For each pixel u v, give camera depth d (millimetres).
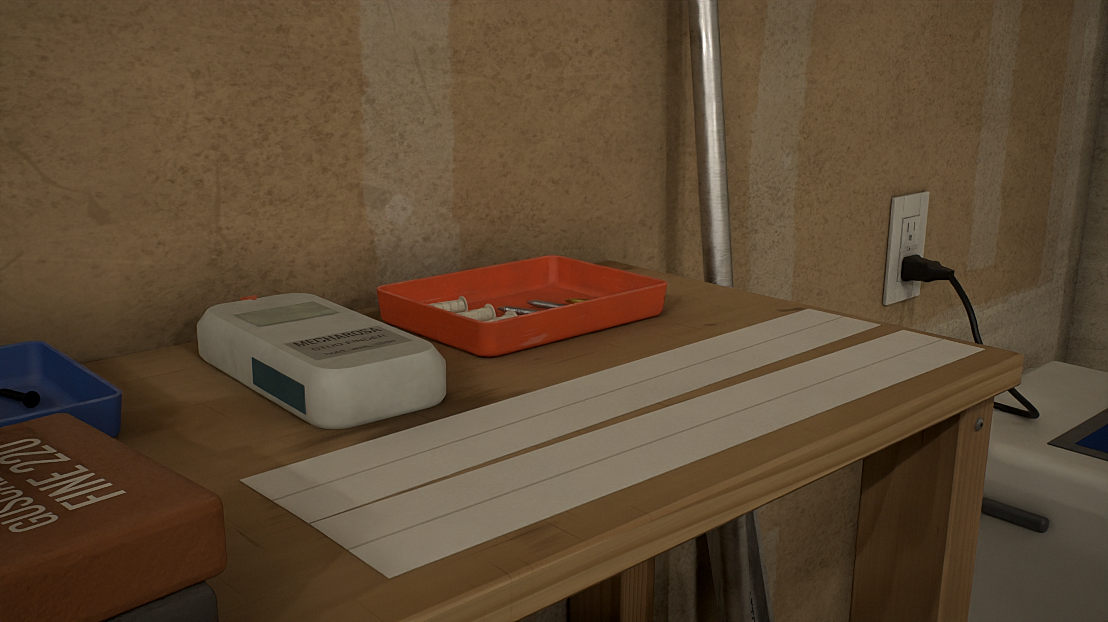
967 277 1262
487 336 578
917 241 1151
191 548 292
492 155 739
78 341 571
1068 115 1366
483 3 709
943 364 581
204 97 592
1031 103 1288
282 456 451
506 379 551
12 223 537
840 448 485
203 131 596
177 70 579
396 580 351
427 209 710
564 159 786
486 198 743
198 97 590
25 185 538
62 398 509
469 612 345
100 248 570
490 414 501
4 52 520
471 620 346
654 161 852
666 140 857
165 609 288
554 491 419
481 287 705
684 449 461
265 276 639
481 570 358
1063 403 1181
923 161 1140
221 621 326
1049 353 1475
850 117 1029
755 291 979
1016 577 1067
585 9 771
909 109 1100
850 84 1019
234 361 540
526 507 404
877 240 1107
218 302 622
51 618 265
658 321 662
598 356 591
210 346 562
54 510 285
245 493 415
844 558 1191
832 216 1042
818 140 1001
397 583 349
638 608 846
